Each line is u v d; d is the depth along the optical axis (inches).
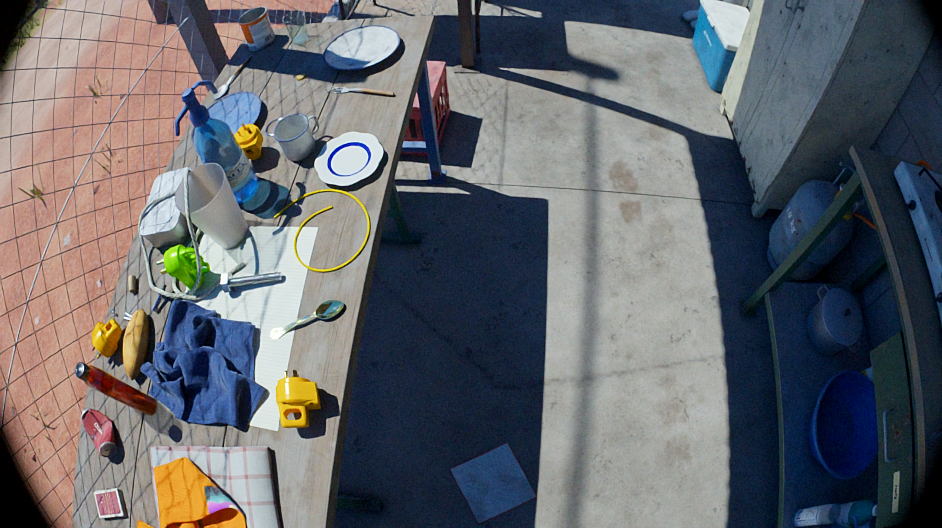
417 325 64.28
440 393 59.34
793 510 40.19
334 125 43.29
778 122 59.84
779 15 54.36
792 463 43.51
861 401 43.86
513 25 99.83
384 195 38.77
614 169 77.05
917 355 23.22
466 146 80.46
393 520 50.68
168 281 35.12
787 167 59.48
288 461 27.76
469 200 74.60
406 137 76.28
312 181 39.82
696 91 87.81
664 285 65.88
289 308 33.64
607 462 53.62
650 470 52.54
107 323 31.02
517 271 68.00
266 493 25.70
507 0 106.19
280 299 34.03
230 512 24.90
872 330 50.07
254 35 49.80
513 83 88.77
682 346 60.95
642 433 55.21
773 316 53.98
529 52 94.09
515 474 53.52
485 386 59.65
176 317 31.90
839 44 40.17
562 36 97.26
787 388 48.72
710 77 87.67
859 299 53.90
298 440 28.57
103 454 25.50
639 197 73.99
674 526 48.16
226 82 48.93
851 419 44.77
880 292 49.05
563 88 87.77
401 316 65.02
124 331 32.59
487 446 55.58
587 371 60.06
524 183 75.97
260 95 46.99
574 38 96.86
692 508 49.13
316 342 32.27
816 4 43.29
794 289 55.74
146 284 35.01
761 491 48.77
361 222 37.37
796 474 42.64
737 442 53.04
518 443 55.62
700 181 75.50
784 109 57.53
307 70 48.38
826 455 42.97
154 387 29.92
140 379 30.38
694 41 95.07
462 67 91.27
